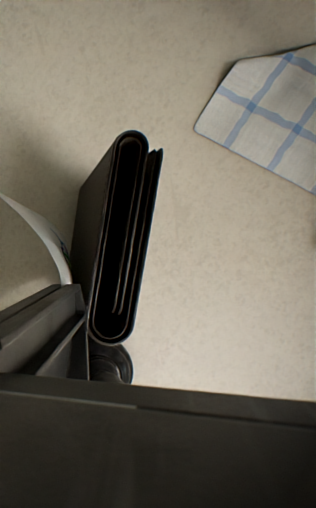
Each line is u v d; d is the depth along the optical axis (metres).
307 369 0.256
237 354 0.261
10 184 0.267
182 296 0.261
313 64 0.230
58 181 0.263
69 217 0.264
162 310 0.263
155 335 0.266
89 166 0.259
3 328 0.069
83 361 0.113
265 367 0.259
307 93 0.237
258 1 0.238
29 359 0.080
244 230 0.252
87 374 0.110
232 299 0.257
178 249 0.258
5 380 0.057
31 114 0.260
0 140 0.264
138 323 0.266
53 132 0.260
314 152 0.241
